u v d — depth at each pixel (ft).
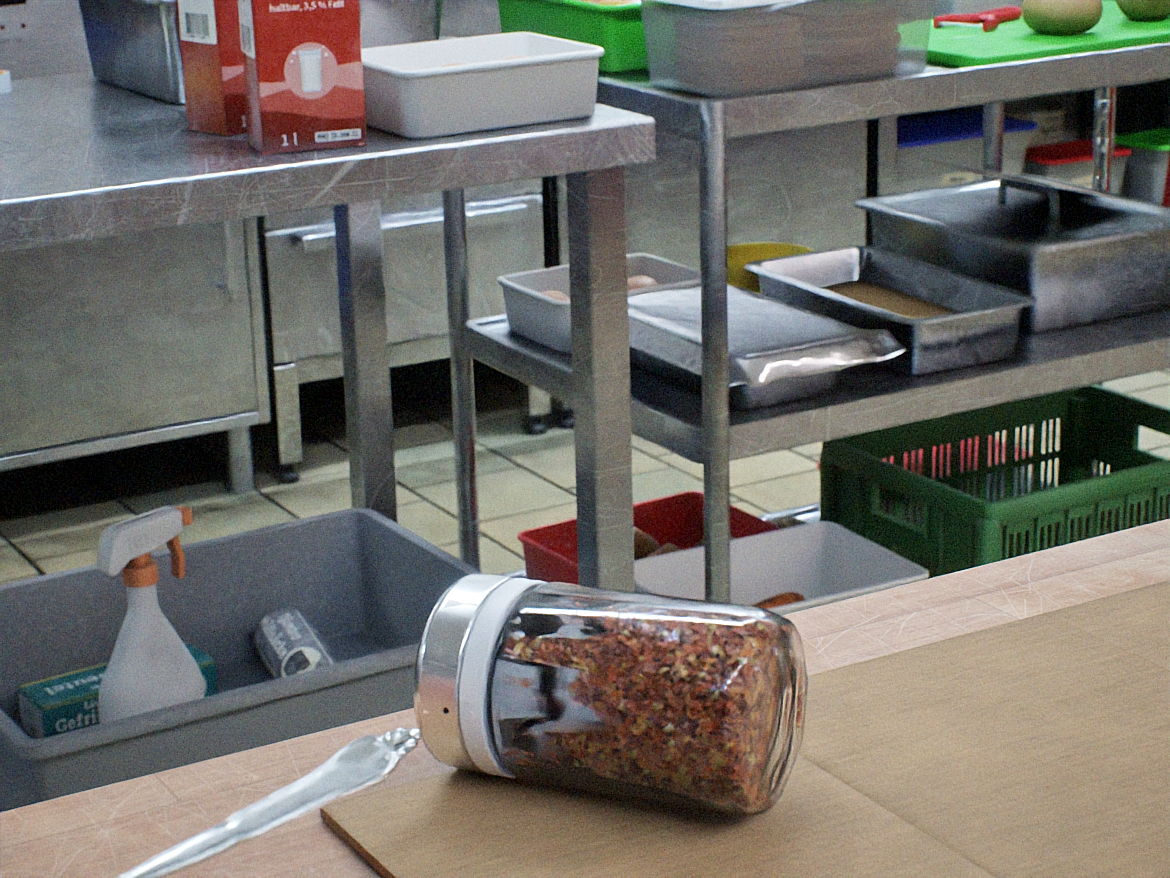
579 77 6.686
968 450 9.660
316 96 6.327
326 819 2.531
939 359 7.896
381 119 6.617
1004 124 14.811
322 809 2.536
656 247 13.273
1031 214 8.759
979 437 9.224
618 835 2.457
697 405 7.641
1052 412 9.390
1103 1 8.794
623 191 6.810
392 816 2.513
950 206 8.935
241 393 12.129
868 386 7.793
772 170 13.537
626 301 6.910
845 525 8.815
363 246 8.341
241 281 11.971
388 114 6.569
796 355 7.496
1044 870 2.359
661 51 7.776
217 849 2.161
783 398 7.610
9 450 11.583
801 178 13.653
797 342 7.545
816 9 7.545
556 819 2.496
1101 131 9.868
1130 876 2.343
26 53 11.064
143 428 11.907
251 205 6.172
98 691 7.670
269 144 6.326
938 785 2.547
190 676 7.256
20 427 11.581
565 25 7.901
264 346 12.126
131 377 11.805
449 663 2.499
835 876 2.359
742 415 7.521
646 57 7.756
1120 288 8.491
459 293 8.634
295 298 12.236
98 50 7.610
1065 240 8.277
